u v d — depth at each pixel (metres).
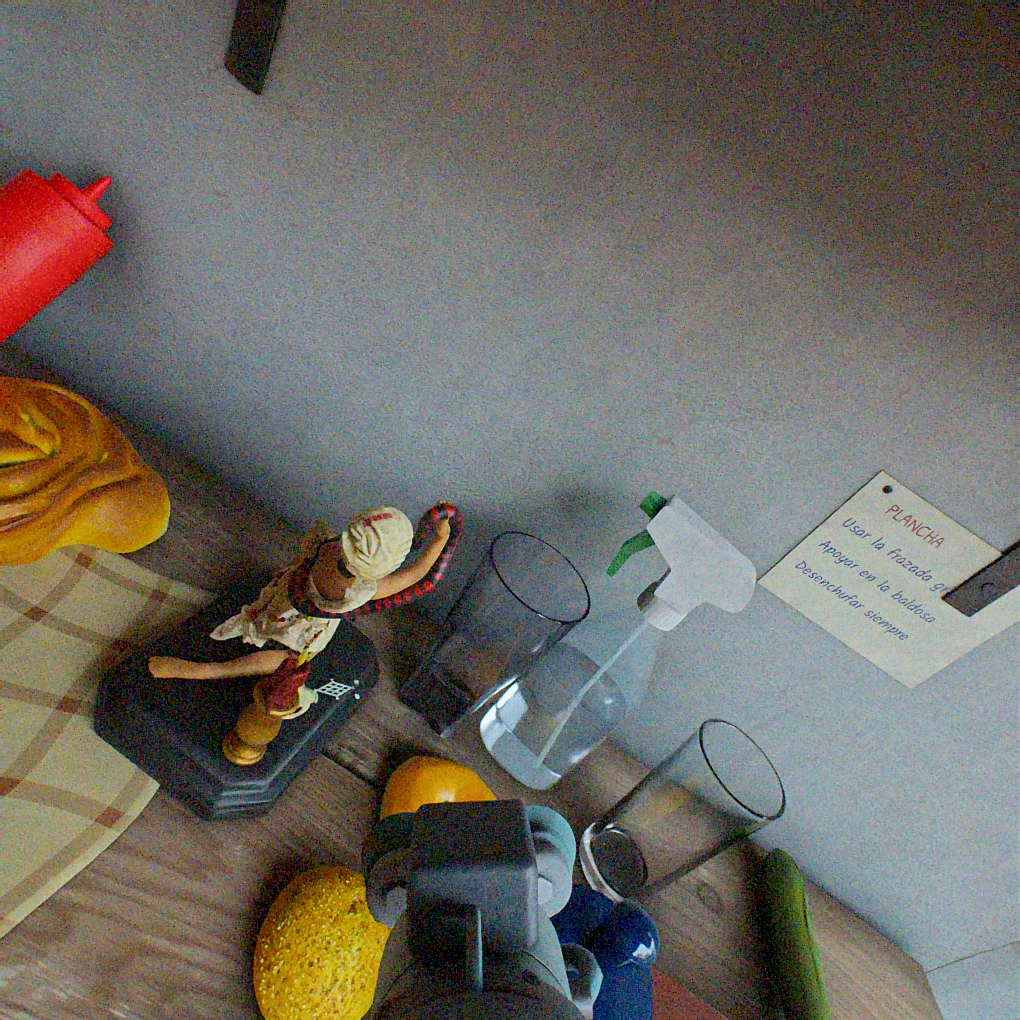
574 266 0.487
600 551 0.583
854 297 0.460
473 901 0.170
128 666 0.430
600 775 0.616
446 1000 0.145
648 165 0.452
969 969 0.690
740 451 0.519
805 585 0.555
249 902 0.396
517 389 0.535
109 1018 0.342
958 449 0.488
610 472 0.549
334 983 0.360
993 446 0.483
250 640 0.467
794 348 0.480
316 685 0.488
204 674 0.435
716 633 0.593
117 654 0.453
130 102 0.508
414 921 0.170
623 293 0.488
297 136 0.491
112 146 0.524
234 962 0.375
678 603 0.470
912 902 0.674
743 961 0.562
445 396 0.551
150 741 0.408
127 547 0.496
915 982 0.662
